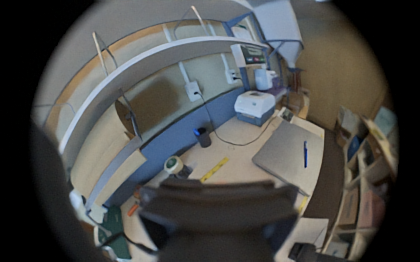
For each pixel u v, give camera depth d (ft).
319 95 3.221
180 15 0.420
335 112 2.468
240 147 1.711
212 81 1.998
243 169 1.393
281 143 1.243
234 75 2.099
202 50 0.929
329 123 3.403
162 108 1.649
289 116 1.724
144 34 0.552
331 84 1.738
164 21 0.436
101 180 0.468
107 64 0.452
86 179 0.348
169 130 1.672
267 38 1.662
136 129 0.707
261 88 2.333
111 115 0.534
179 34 0.959
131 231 0.856
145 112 1.469
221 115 2.244
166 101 1.637
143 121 1.511
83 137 0.417
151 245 0.649
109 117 0.524
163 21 0.425
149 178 1.742
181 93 1.742
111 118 0.538
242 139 1.834
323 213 1.267
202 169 1.625
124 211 1.237
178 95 1.725
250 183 0.207
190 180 0.246
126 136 0.711
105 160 0.578
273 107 1.956
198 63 1.601
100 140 0.489
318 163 0.756
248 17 1.088
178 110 1.867
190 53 0.901
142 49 0.775
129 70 0.409
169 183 0.213
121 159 0.621
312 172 0.743
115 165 0.584
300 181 0.769
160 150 1.705
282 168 0.990
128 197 1.484
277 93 2.197
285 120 1.550
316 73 2.367
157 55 0.492
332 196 1.391
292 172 0.894
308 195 0.612
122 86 0.602
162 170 1.891
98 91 0.248
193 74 1.679
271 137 1.389
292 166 0.944
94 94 0.227
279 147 1.212
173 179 0.247
